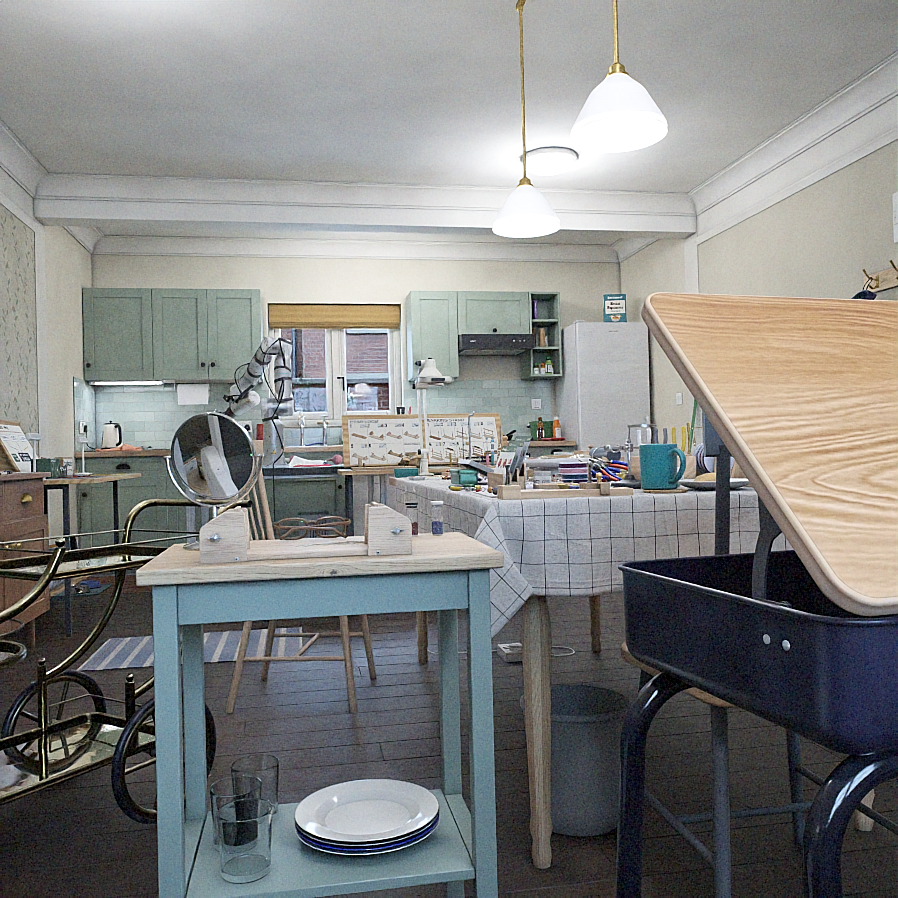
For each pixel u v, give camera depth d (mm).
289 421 6936
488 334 6652
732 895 1569
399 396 7098
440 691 1496
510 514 1580
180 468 1395
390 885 1194
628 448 1868
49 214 5165
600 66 3828
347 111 4261
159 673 1139
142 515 6071
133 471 6057
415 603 1208
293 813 1417
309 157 4906
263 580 1171
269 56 3653
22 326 4890
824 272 4500
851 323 917
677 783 2096
